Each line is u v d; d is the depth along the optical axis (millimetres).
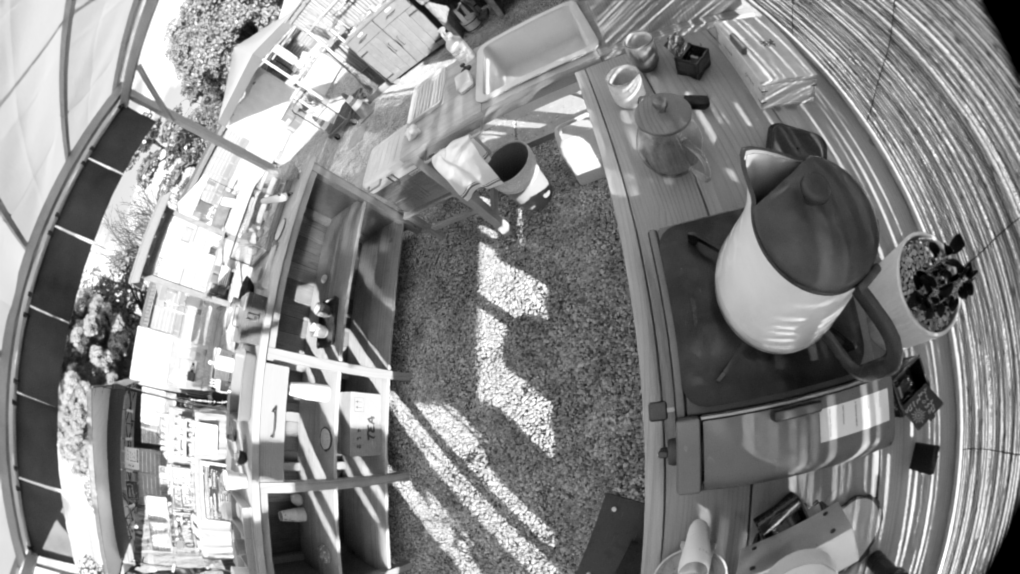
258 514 817
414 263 1991
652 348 421
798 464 198
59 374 469
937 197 116
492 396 1391
